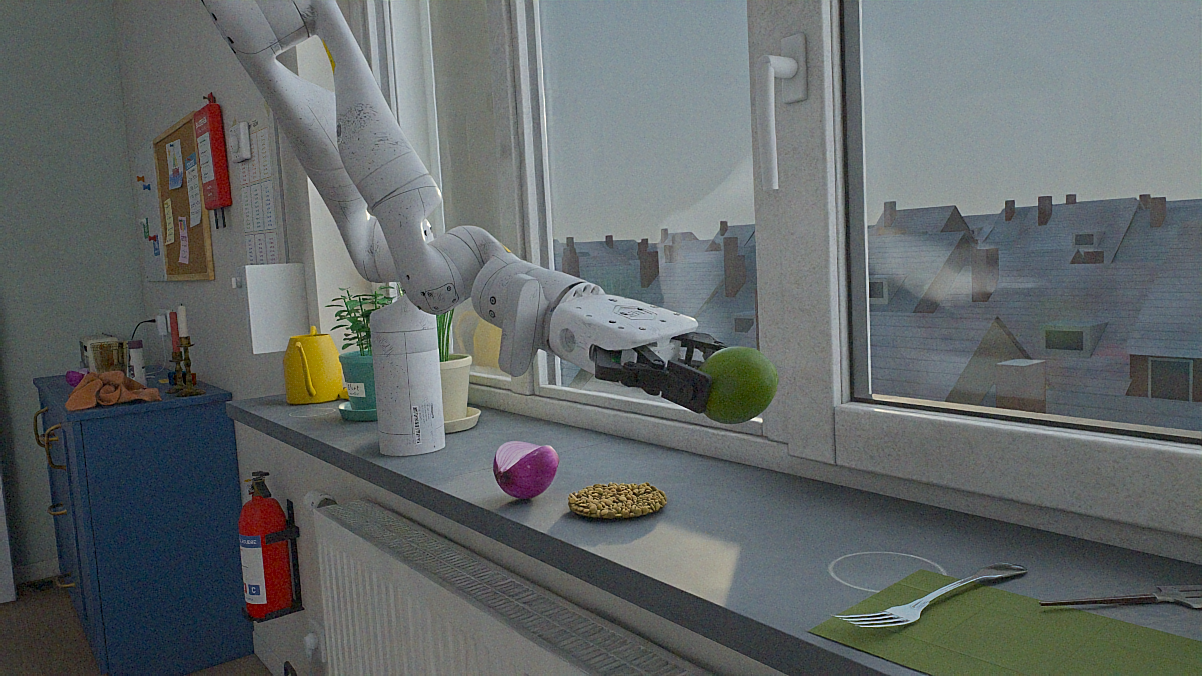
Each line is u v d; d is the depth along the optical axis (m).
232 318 2.440
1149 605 0.600
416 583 1.261
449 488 1.009
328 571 1.591
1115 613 0.591
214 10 0.803
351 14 1.859
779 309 0.982
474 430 1.342
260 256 2.157
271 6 0.809
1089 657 0.531
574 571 0.796
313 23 0.842
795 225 0.927
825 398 0.918
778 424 1.001
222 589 2.538
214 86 2.345
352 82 0.839
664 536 0.800
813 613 0.617
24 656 2.670
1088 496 0.711
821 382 0.920
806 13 0.887
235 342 2.441
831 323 0.906
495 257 0.838
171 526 2.447
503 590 1.177
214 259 2.536
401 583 1.307
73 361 3.394
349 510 1.595
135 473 2.386
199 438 2.482
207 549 2.508
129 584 2.389
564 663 0.956
